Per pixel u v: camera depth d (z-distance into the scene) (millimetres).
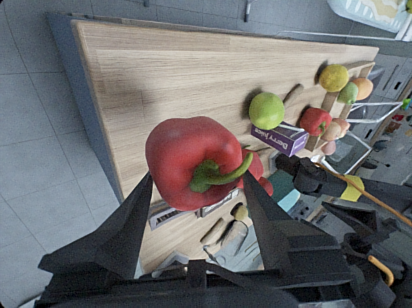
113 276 106
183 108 276
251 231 2023
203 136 128
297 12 1649
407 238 2423
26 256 1155
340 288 103
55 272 98
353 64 602
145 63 212
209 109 310
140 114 238
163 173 125
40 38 758
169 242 431
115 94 208
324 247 95
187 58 242
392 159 2903
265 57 336
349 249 331
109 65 191
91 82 193
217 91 302
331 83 465
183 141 122
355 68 561
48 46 783
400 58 2133
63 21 425
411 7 752
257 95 349
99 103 203
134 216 129
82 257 89
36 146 920
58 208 1137
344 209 342
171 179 126
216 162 144
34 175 974
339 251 98
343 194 479
